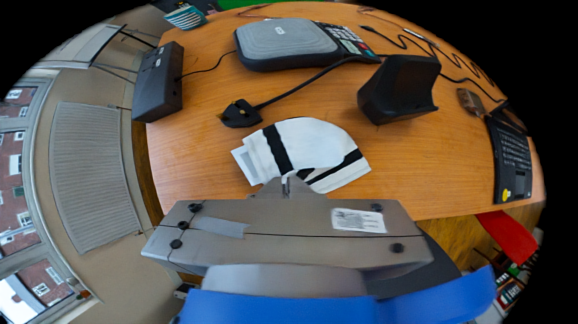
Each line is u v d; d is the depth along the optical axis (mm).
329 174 189
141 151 1121
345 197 196
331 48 82
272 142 166
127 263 1041
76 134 570
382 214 68
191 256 63
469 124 77
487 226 212
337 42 74
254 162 180
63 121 428
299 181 121
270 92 168
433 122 113
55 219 548
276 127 157
